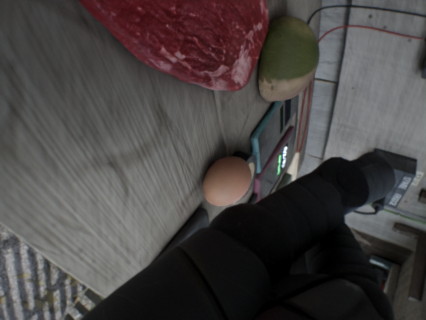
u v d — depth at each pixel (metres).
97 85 0.132
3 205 0.107
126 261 0.195
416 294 0.560
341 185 0.071
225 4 0.176
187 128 0.212
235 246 0.051
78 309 1.252
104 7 0.106
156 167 0.193
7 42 0.090
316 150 0.703
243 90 0.278
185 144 0.216
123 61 0.141
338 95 0.537
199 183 0.257
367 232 0.813
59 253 0.141
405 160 0.529
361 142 0.582
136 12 0.120
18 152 0.108
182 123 0.204
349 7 0.430
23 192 0.114
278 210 0.062
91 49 0.123
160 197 0.208
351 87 0.509
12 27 0.090
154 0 0.126
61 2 0.103
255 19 0.217
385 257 0.848
